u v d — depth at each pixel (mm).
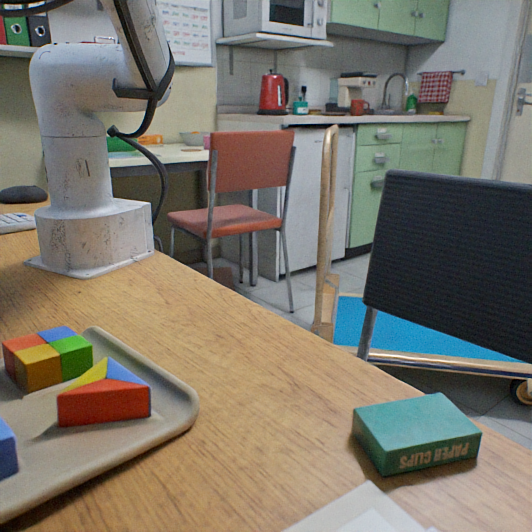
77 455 276
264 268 2672
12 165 2136
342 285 2588
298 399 355
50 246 598
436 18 3265
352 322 1741
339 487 273
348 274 2758
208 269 1940
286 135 1916
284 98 2568
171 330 460
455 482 278
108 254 615
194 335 450
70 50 547
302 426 325
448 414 308
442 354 1524
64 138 568
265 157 1904
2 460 250
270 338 447
